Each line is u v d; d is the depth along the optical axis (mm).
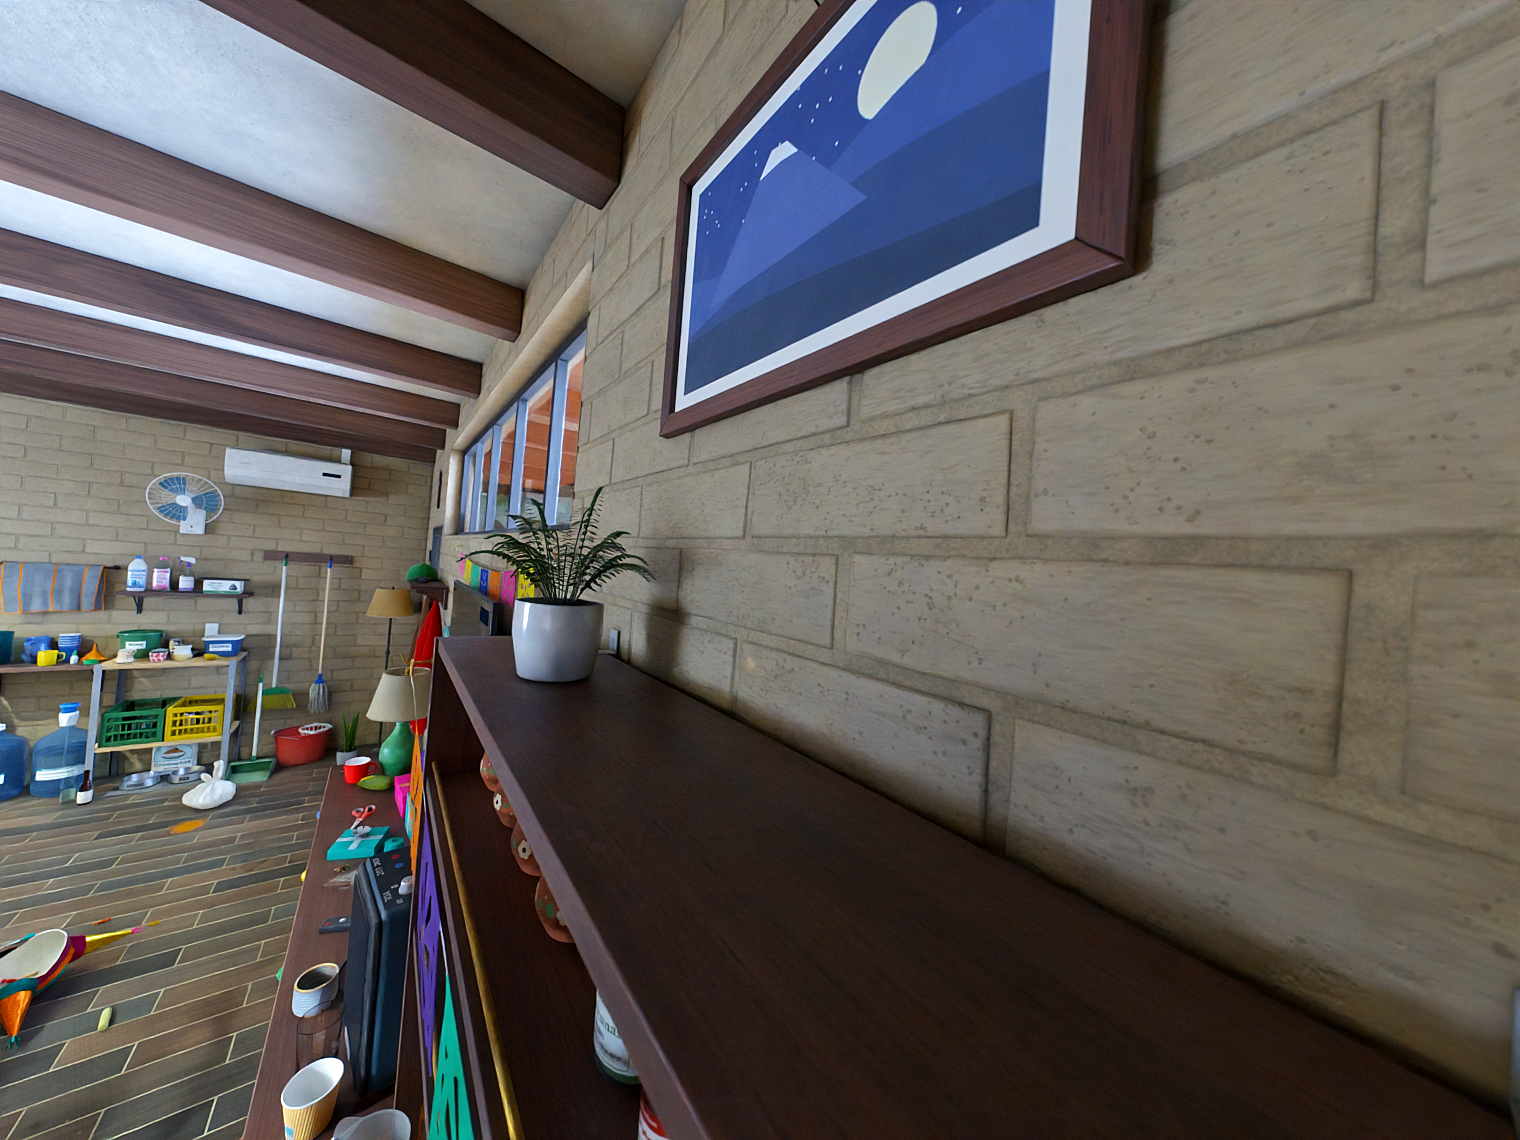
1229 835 237
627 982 192
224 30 923
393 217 1419
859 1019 185
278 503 4208
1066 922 249
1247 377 243
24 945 2045
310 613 4360
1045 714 308
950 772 352
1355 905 206
